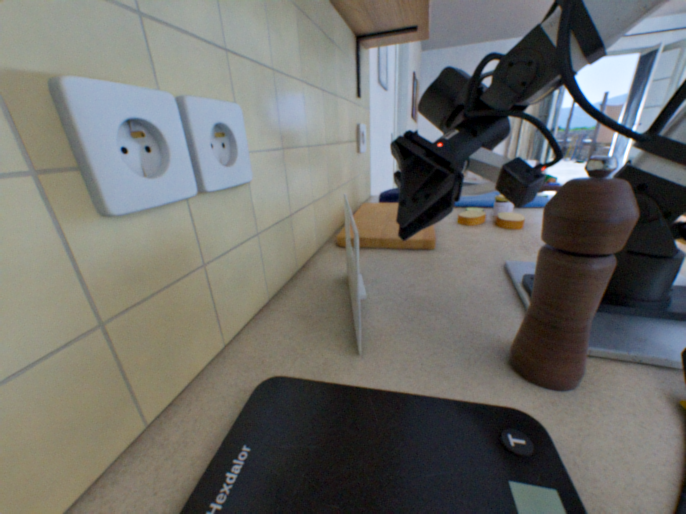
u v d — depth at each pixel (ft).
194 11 0.823
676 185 0.863
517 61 1.010
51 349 0.548
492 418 0.663
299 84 1.503
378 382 0.855
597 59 0.998
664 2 0.840
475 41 15.371
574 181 0.658
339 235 1.969
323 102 1.854
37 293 0.523
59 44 0.532
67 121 0.536
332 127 2.056
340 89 2.183
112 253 0.645
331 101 2.002
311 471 0.580
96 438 0.636
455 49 16.095
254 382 0.883
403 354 0.959
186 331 0.866
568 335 0.738
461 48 16.001
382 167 4.696
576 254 0.684
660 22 13.497
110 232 0.638
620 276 1.027
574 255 0.679
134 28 0.662
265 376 0.904
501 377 0.845
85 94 0.546
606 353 0.881
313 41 1.643
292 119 1.450
